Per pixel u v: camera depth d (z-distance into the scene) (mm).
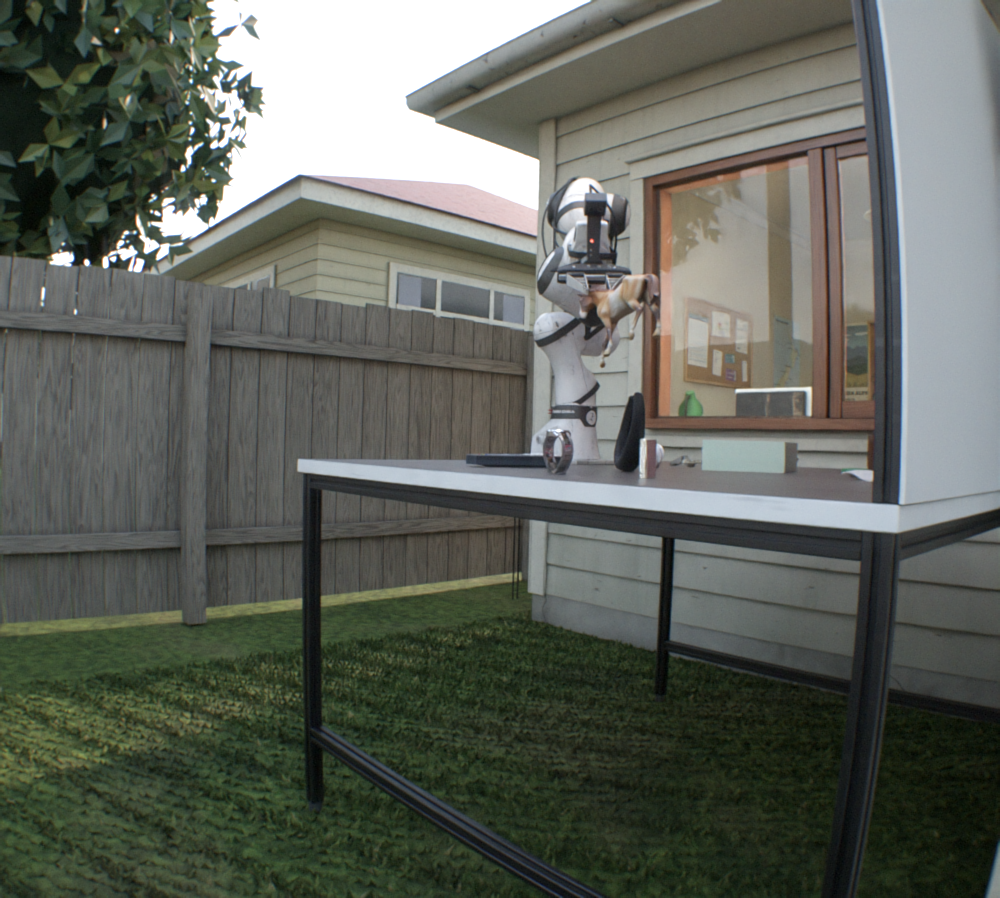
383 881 1389
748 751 2084
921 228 735
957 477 826
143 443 3296
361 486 1498
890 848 1458
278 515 3772
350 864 1446
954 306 815
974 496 906
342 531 3977
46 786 1600
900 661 2386
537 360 3722
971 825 1506
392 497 1399
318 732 1631
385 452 4212
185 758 1894
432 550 4440
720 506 862
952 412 806
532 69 3228
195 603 3339
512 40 3159
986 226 945
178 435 3410
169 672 2585
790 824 1621
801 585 2694
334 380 3978
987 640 2171
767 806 1725
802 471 1742
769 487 990
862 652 732
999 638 2142
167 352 3363
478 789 1845
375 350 4095
